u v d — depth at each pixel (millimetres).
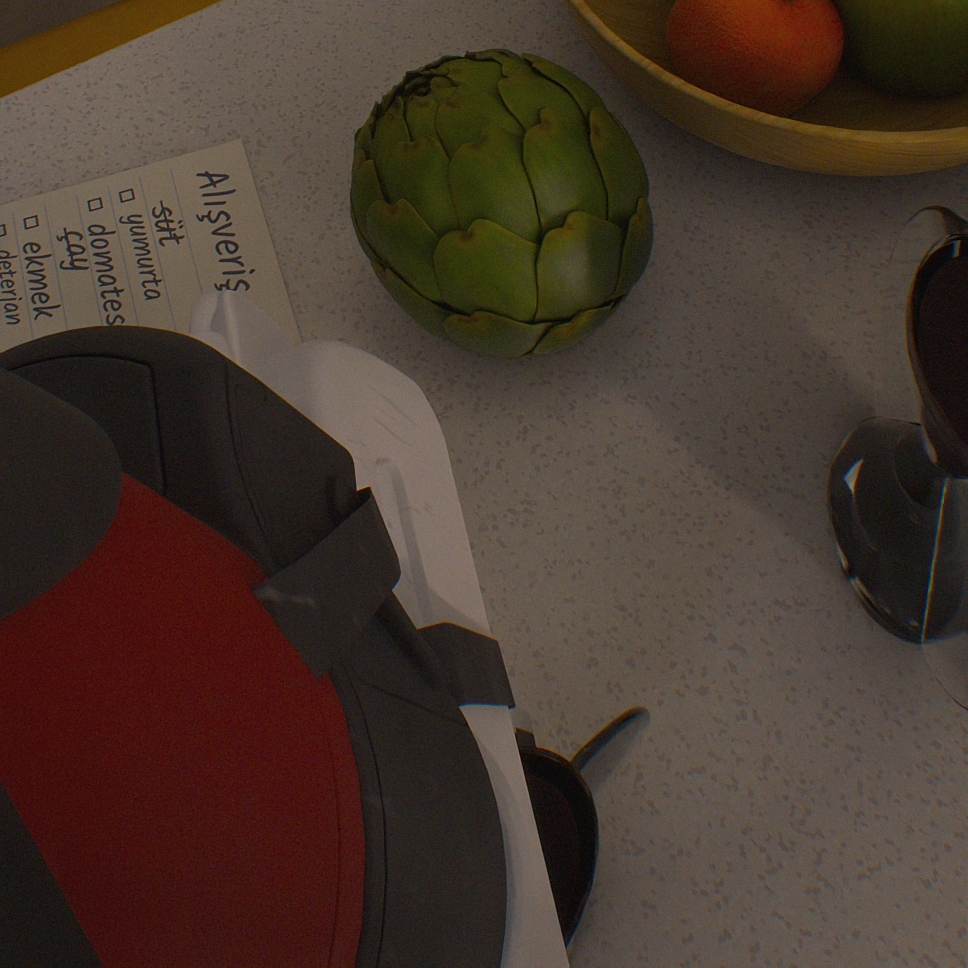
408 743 168
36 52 956
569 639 436
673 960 383
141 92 583
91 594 115
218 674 128
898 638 428
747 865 395
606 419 479
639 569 448
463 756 186
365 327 508
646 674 428
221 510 173
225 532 171
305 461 202
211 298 268
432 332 465
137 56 595
